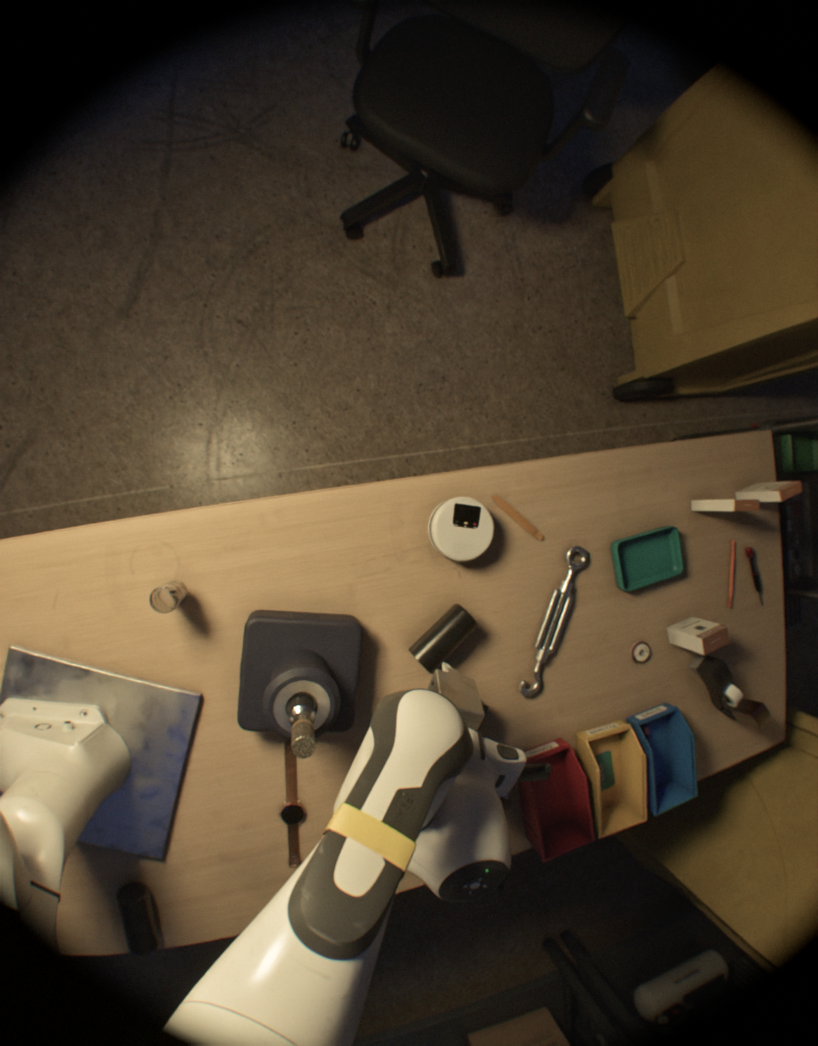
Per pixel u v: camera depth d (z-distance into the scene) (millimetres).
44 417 1306
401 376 1575
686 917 1833
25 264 1258
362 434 1551
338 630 744
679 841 1209
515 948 1811
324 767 810
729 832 1134
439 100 1038
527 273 1671
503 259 1645
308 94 1440
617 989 1767
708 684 965
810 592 1304
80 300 1312
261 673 718
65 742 618
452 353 1615
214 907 770
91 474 1351
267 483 1484
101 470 1358
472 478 852
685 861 1153
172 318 1385
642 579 952
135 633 723
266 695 612
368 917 282
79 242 1297
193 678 748
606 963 1735
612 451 923
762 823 1092
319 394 1510
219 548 750
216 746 762
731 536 1013
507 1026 1602
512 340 1669
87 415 1339
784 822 1039
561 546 905
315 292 1490
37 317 1281
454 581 853
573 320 1726
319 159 1466
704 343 1302
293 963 257
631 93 1758
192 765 753
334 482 1536
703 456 982
